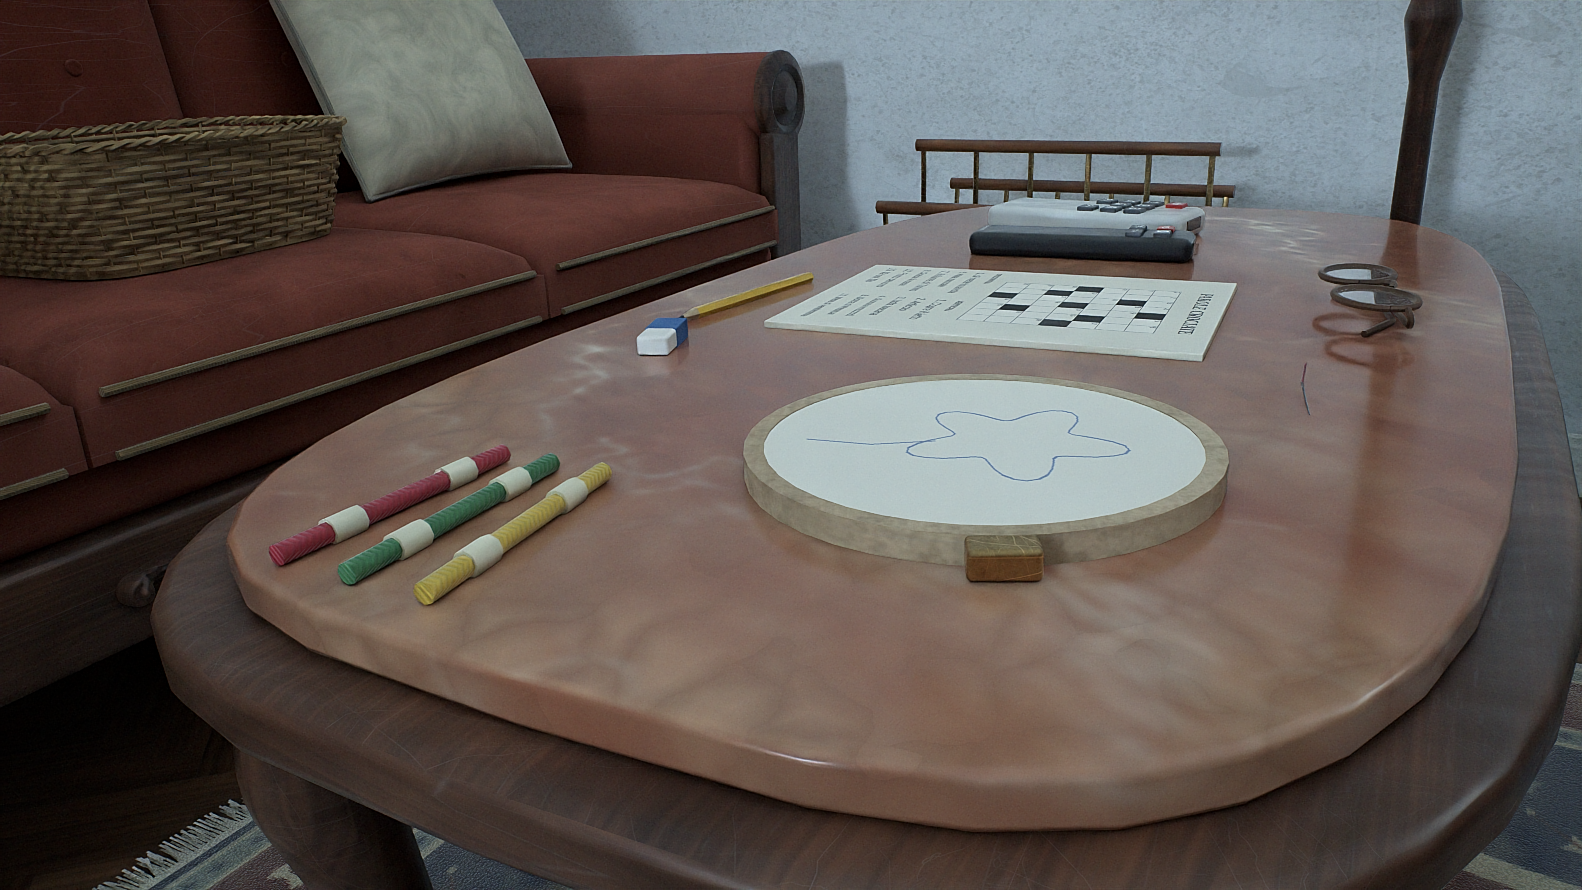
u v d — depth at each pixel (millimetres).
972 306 705
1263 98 1608
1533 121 1467
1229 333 640
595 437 505
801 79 1773
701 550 389
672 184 1622
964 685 304
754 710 295
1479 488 419
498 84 1675
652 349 632
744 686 307
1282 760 280
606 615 347
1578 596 381
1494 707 318
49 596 868
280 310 1013
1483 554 368
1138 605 342
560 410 544
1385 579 353
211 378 950
